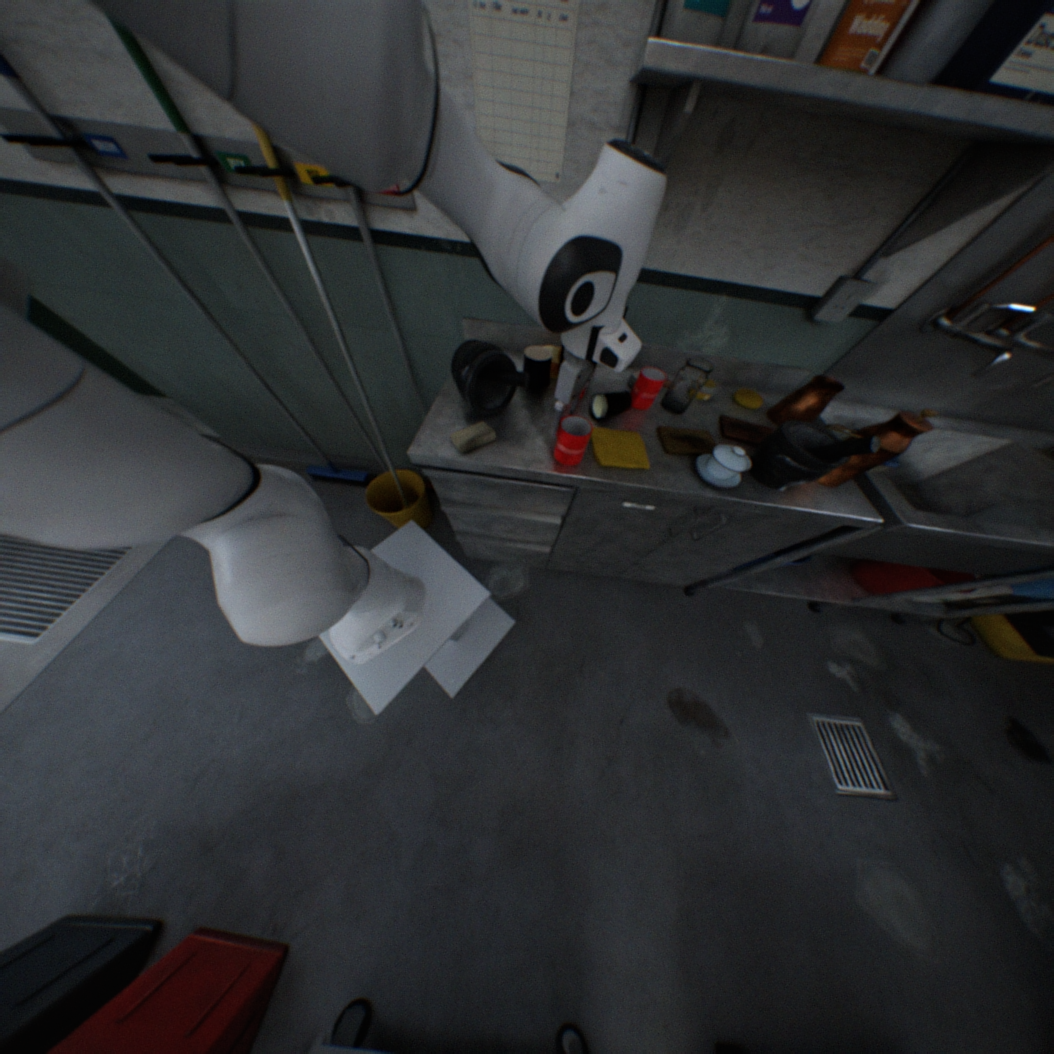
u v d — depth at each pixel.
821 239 0.586
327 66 0.099
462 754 0.976
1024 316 0.629
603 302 0.280
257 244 0.715
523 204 0.238
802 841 0.921
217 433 1.508
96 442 0.130
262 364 1.058
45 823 0.797
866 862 0.904
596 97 0.469
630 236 0.248
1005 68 0.338
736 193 0.545
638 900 0.820
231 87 0.103
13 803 0.812
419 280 0.748
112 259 0.785
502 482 0.637
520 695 1.093
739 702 1.143
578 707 1.087
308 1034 0.653
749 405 0.799
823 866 0.891
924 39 0.326
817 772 1.031
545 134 0.509
